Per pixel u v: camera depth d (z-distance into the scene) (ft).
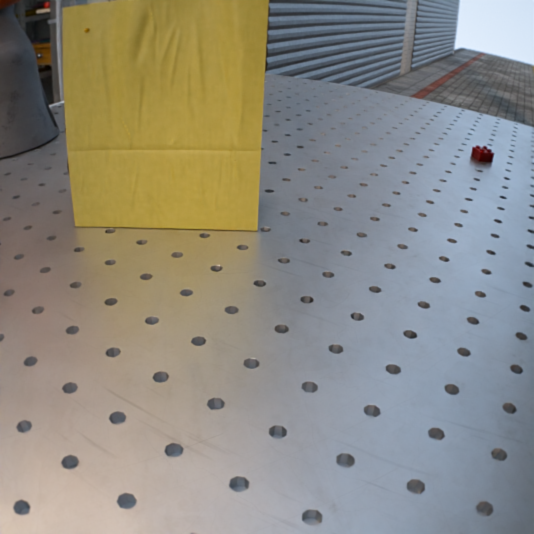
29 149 2.617
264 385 1.176
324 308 1.454
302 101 3.751
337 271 1.632
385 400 1.142
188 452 0.990
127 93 1.547
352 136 2.981
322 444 1.025
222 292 1.503
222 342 1.305
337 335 1.349
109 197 1.768
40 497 0.840
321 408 1.117
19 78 2.470
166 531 0.817
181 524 0.835
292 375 1.209
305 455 0.998
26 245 1.696
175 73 1.528
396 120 3.421
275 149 2.682
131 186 1.746
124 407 1.085
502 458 1.001
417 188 2.302
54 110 3.471
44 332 1.290
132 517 0.836
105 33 1.440
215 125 1.634
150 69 1.510
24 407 1.046
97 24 1.418
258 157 1.698
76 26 1.420
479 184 2.418
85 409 1.067
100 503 0.854
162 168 1.714
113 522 0.820
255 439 1.032
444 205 2.149
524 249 1.831
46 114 2.742
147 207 1.792
